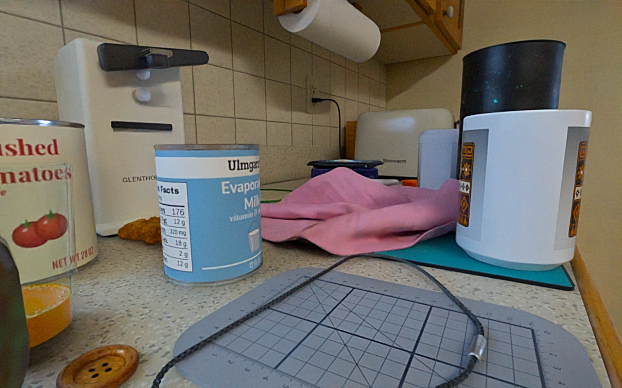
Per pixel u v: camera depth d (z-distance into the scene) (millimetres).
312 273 239
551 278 227
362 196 421
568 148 218
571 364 138
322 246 273
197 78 651
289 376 132
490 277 235
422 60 1376
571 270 249
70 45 339
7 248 81
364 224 279
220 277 225
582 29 1075
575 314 184
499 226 238
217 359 143
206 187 213
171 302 201
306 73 958
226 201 220
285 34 865
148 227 313
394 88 1460
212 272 223
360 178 431
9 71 419
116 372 136
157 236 319
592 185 1113
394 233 322
